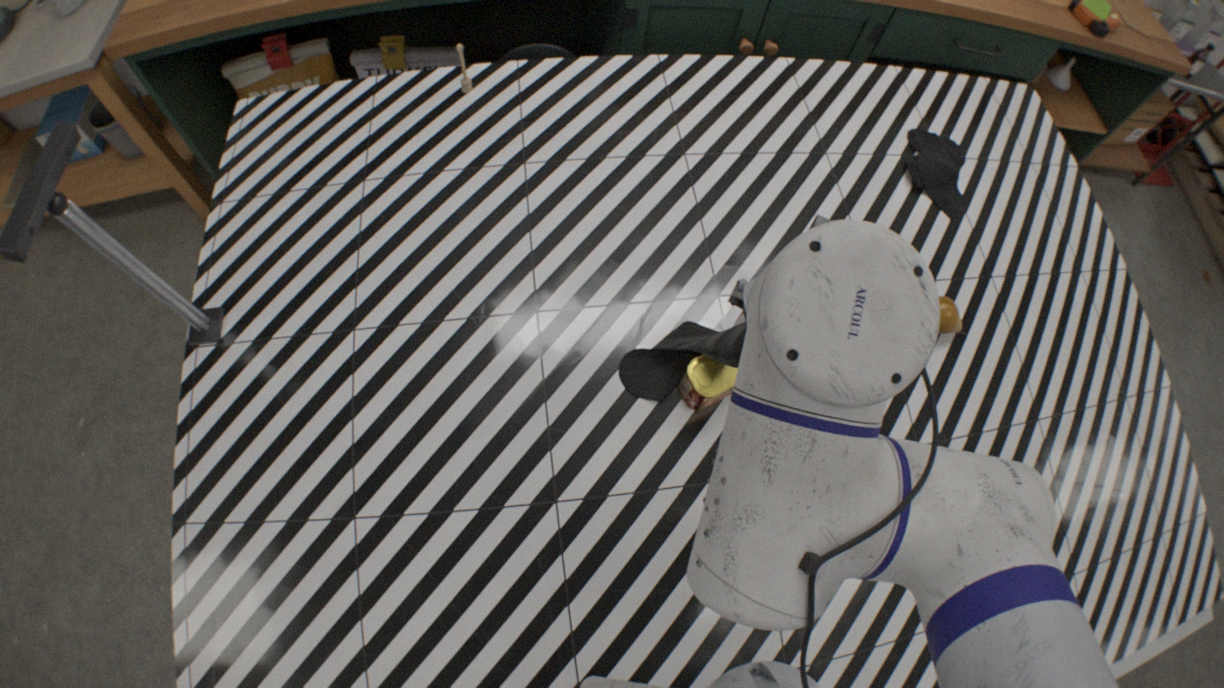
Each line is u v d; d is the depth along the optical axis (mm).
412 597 712
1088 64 1677
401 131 983
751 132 1032
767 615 324
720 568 339
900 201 1003
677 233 937
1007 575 271
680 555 757
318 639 679
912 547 319
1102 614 739
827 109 1074
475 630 704
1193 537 792
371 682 665
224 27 999
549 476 785
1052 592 253
